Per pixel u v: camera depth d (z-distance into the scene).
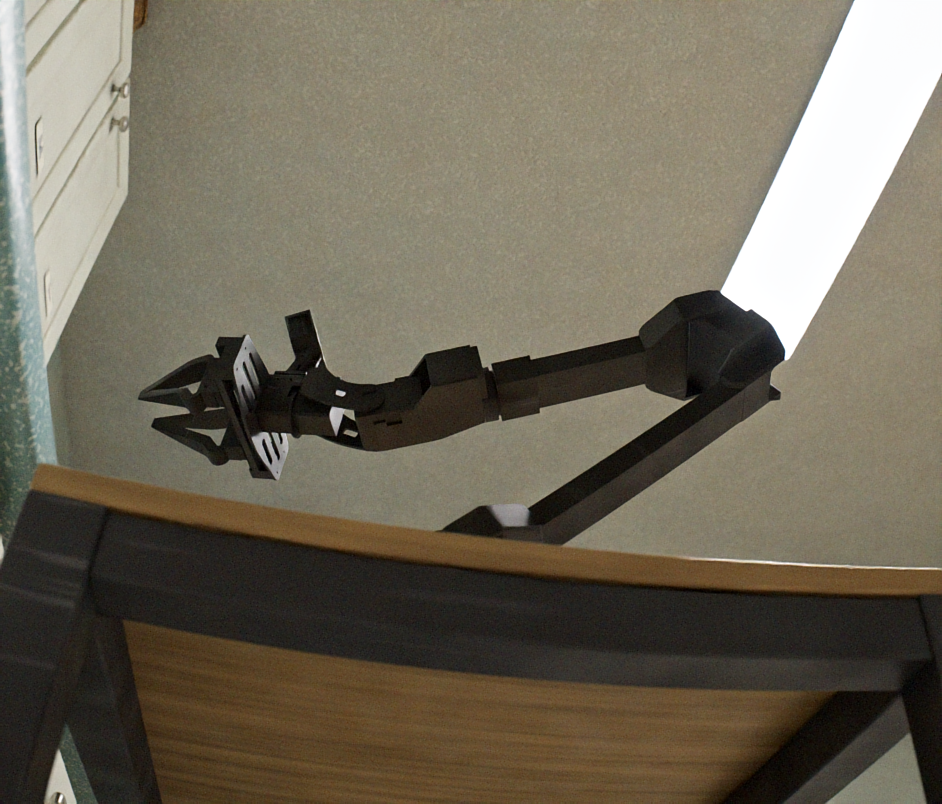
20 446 0.542
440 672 0.497
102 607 0.406
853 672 0.425
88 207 1.699
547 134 2.278
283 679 0.511
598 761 0.569
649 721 0.532
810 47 2.123
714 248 2.455
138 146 2.332
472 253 2.486
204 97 2.248
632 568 0.443
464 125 2.271
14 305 0.480
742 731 0.543
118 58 1.729
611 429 2.856
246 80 2.219
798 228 2.316
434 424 0.816
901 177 2.313
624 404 2.792
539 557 0.440
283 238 2.479
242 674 0.511
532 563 0.437
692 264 2.487
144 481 3.098
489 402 0.812
